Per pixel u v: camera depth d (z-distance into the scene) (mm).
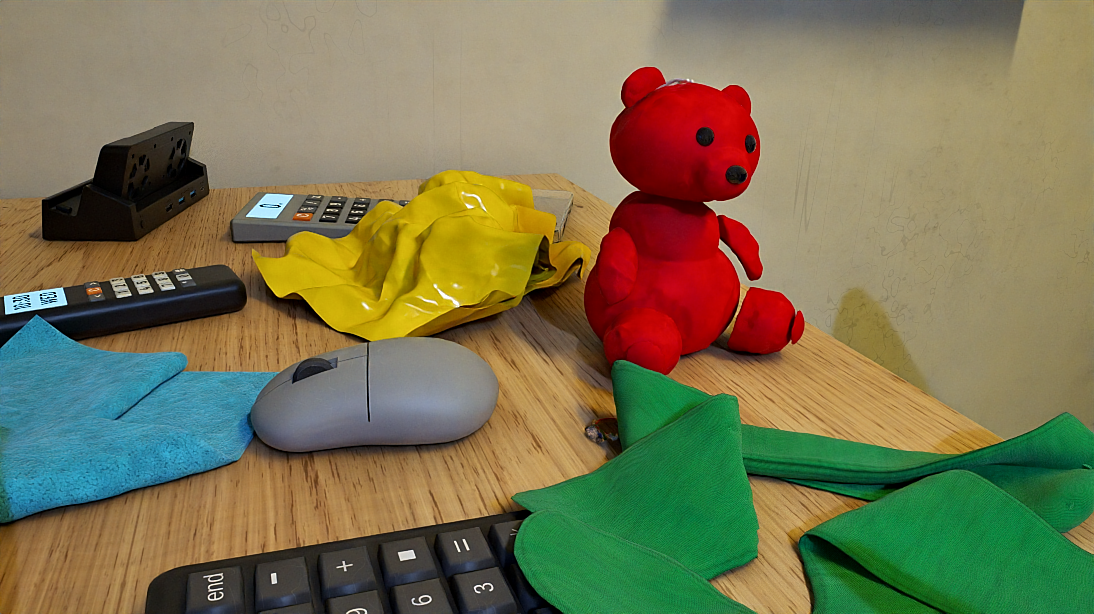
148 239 637
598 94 947
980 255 1260
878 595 267
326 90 842
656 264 427
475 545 258
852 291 1195
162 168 700
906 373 1299
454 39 868
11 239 627
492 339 467
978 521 293
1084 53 1184
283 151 849
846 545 281
